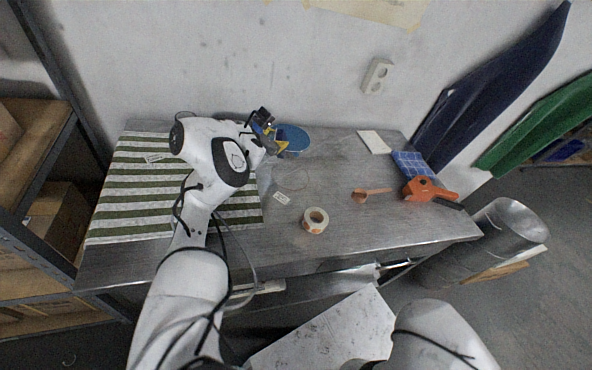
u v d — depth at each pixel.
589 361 1.506
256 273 0.669
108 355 1.056
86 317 1.031
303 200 0.759
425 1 0.750
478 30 0.866
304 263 0.647
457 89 1.061
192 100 0.835
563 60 1.067
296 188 0.786
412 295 1.545
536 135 1.376
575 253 2.137
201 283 0.324
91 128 0.834
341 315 0.673
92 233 0.553
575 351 1.530
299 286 1.210
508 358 1.412
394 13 0.757
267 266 0.603
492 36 0.897
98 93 0.750
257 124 0.591
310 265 0.718
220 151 0.457
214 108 0.877
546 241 1.087
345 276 1.297
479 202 2.326
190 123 0.452
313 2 0.686
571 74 1.147
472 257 1.273
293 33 0.739
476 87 1.036
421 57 0.900
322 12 0.712
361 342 0.639
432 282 1.533
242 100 0.877
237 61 0.767
